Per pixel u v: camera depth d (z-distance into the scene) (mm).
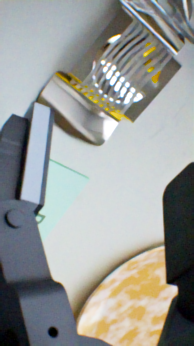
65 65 436
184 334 152
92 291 597
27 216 138
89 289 593
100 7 421
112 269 591
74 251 553
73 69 421
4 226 133
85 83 453
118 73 448
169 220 188
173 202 190
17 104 438
